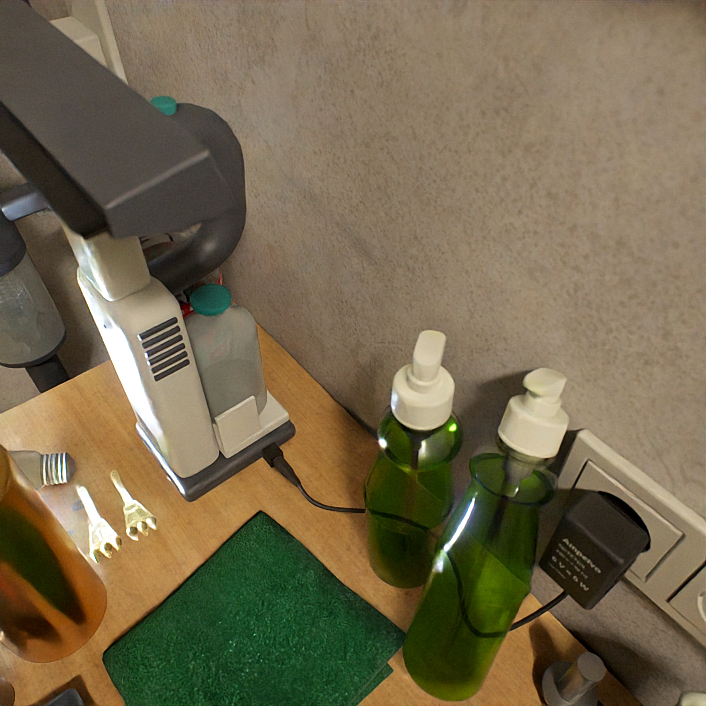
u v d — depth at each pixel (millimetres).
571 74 253
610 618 418
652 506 323
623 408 317
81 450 558
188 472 506
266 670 417
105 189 215
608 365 311
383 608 467
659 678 407
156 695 400
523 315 342
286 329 625
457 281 373
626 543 326
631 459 330
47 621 400
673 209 246
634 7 223
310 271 521
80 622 430
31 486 363
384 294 445
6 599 363
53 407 589
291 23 381
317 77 386
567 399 346
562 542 349
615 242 274
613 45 234
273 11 389
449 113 314
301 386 607
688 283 256
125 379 466
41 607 388
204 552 495
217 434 533
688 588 331
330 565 488
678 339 272
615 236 272
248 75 449
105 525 506
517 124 285
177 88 554
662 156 240
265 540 481
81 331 1087
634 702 428
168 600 454
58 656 436
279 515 516
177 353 416
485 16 271
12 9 306
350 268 466
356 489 533
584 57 245
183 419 461
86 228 210
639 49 228
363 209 415
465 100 302
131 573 484
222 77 480
